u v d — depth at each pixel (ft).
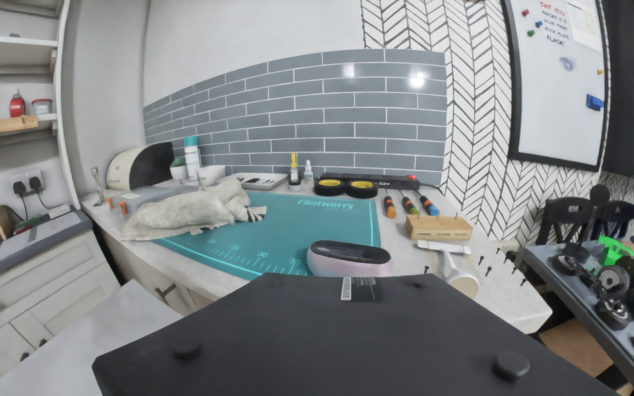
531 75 0.960
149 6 1.966
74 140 1.486
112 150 2.189
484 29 1.037
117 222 1.004
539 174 1.236
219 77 2.035
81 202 1.413
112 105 2.033
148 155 2.017
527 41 0.845
